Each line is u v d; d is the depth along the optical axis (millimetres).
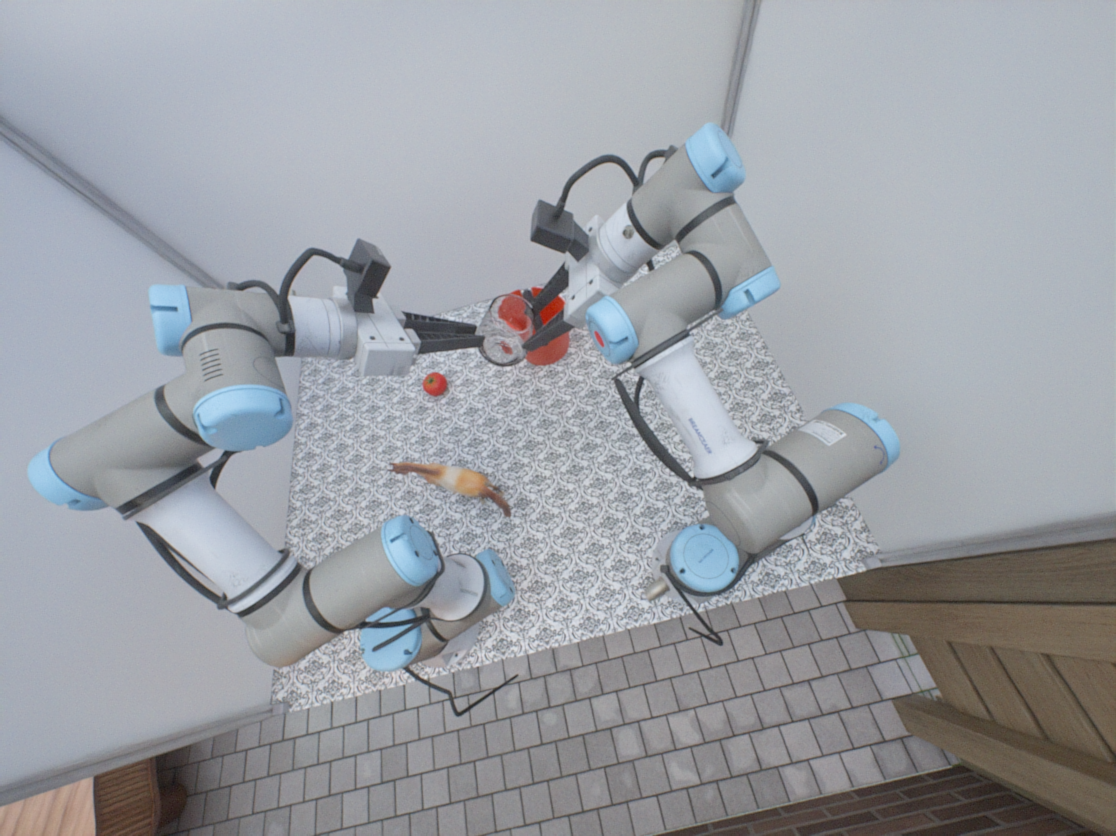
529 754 1376
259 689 726
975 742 977
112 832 1186
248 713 675
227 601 353
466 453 892
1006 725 959
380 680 727
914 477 573
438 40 592
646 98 723
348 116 650
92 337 615
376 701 1513
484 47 611
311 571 392
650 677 1411
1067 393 369
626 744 1343
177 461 326
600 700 1405
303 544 861
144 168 651
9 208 558
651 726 1352
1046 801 950
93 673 515
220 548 348
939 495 539
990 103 367
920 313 494
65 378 569
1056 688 815
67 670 493
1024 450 418
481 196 817
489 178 788
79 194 646
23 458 505
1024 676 878
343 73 601
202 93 586
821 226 622
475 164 759
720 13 638
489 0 567
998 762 924
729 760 1285
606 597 726
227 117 617
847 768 1234
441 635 577
